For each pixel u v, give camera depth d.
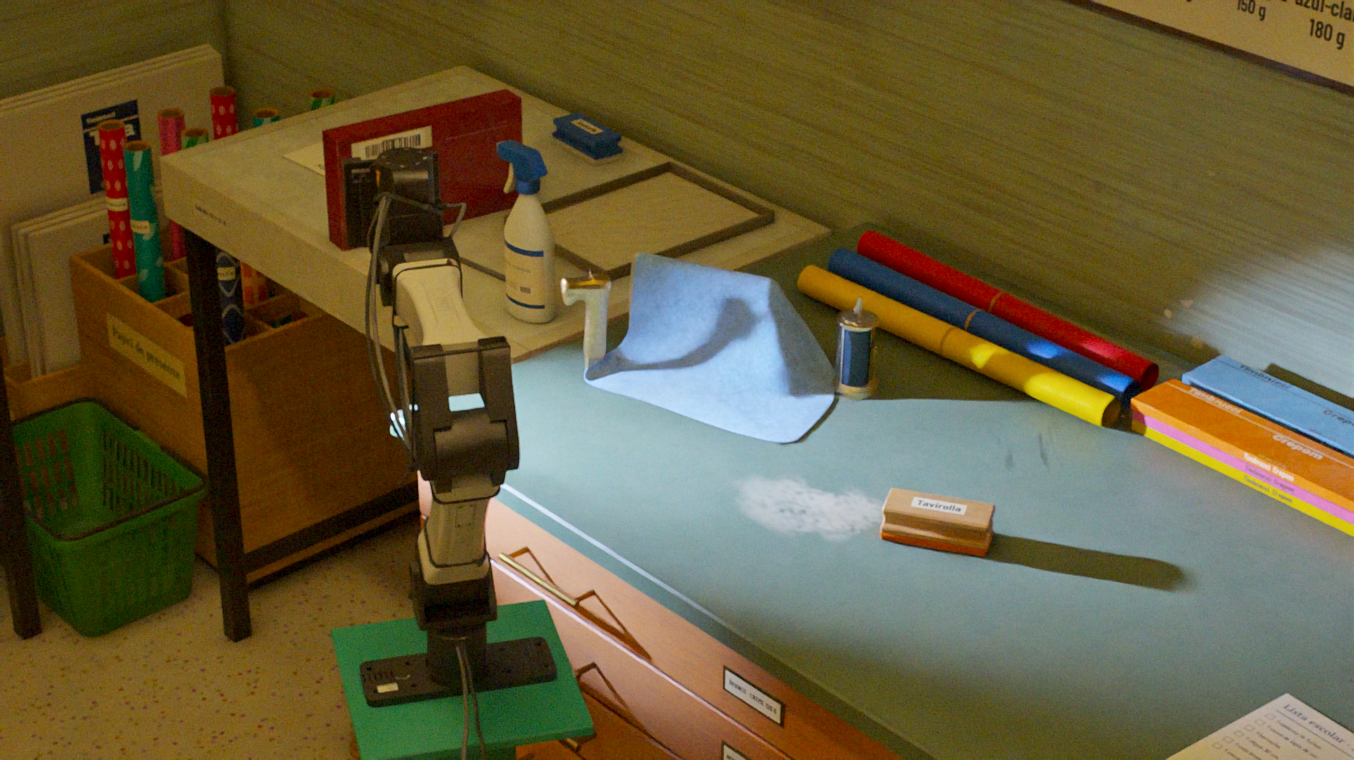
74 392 4.418
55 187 4.357
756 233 3.424
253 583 4.208
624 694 2.696
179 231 4.292
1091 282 3.113
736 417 2.863
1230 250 2.922
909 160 3.297
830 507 2.686
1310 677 2.404
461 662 2.389
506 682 2.425
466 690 2.379
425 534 2.345
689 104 3.620
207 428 3.881
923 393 2.923
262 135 3.732
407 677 2.427
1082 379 2.903
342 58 4.328
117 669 4.002
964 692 2.378
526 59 3.900
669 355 2.989
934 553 2.604
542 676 2.433
